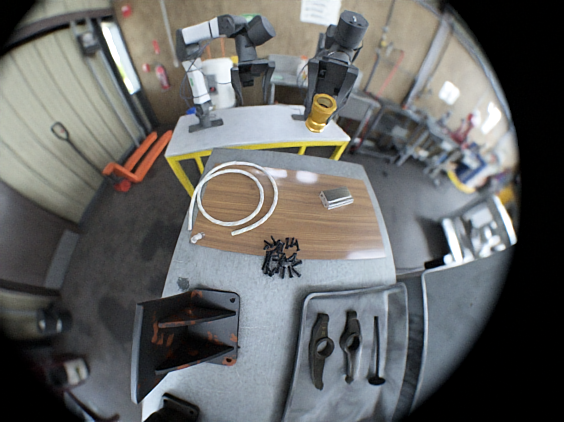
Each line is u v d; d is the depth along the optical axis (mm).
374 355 123
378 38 719
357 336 154
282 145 628
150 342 102
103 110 1375
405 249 928
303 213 360
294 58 1291
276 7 819
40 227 648
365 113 1200
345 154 1777
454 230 718
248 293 260
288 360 166
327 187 405
